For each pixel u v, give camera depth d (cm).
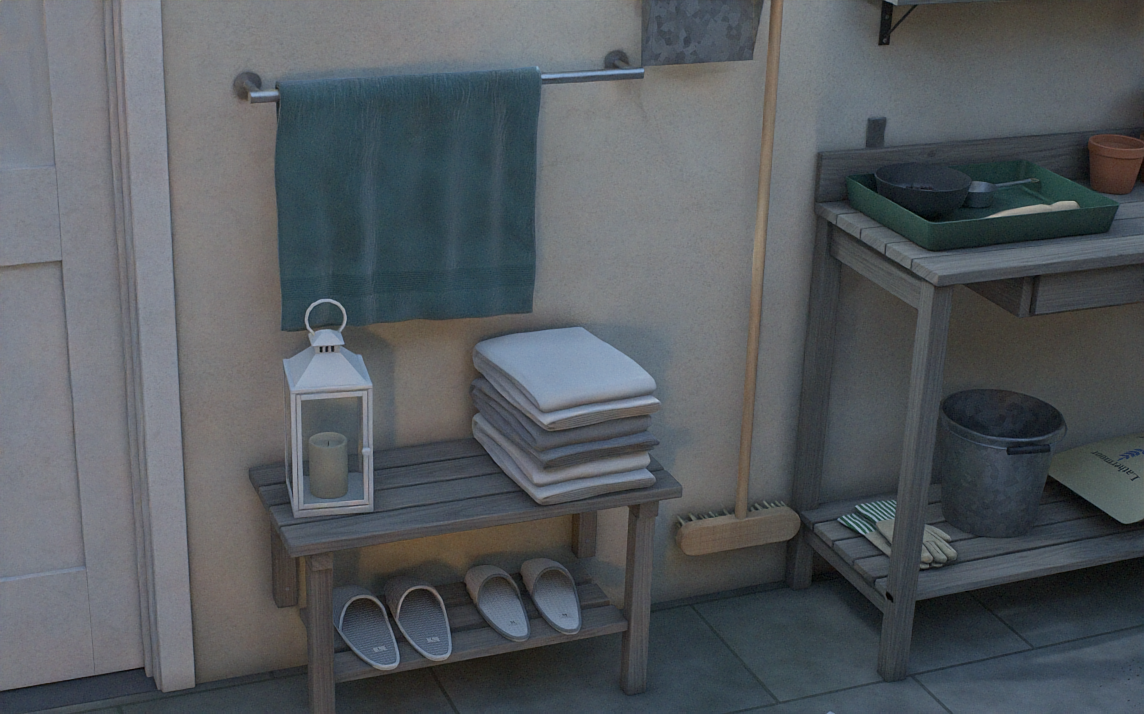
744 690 352.1
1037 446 362.4
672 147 344.3
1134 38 377.4
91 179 311.4
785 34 344.9
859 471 390.9
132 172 304.4
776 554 390.4
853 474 390.6
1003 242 338.8
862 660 364.0
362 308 318.4
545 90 329.9
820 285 363.6
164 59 301.0
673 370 362.9
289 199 307.1
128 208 307.9
